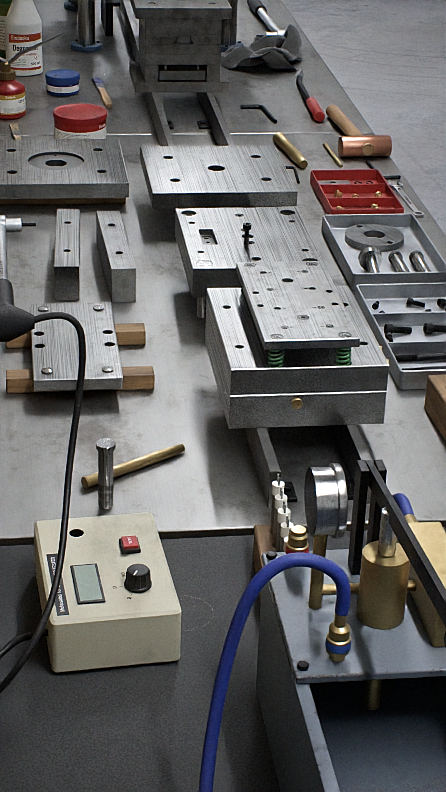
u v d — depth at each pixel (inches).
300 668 50.38
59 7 156.72
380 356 74.25
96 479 72.22
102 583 60.83
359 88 247.02
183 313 90.48
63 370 79.85
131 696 58.70
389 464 75.34
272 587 54.68
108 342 83.10
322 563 49.16
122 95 129.81
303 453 76.01
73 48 142.01
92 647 59.29
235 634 49.94
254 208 95.90
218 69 123.87
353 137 116.51
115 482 72.87
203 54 123.14
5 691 58.71
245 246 90.17
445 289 93.17
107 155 109.76
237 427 73.93
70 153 109.95
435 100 242.43
